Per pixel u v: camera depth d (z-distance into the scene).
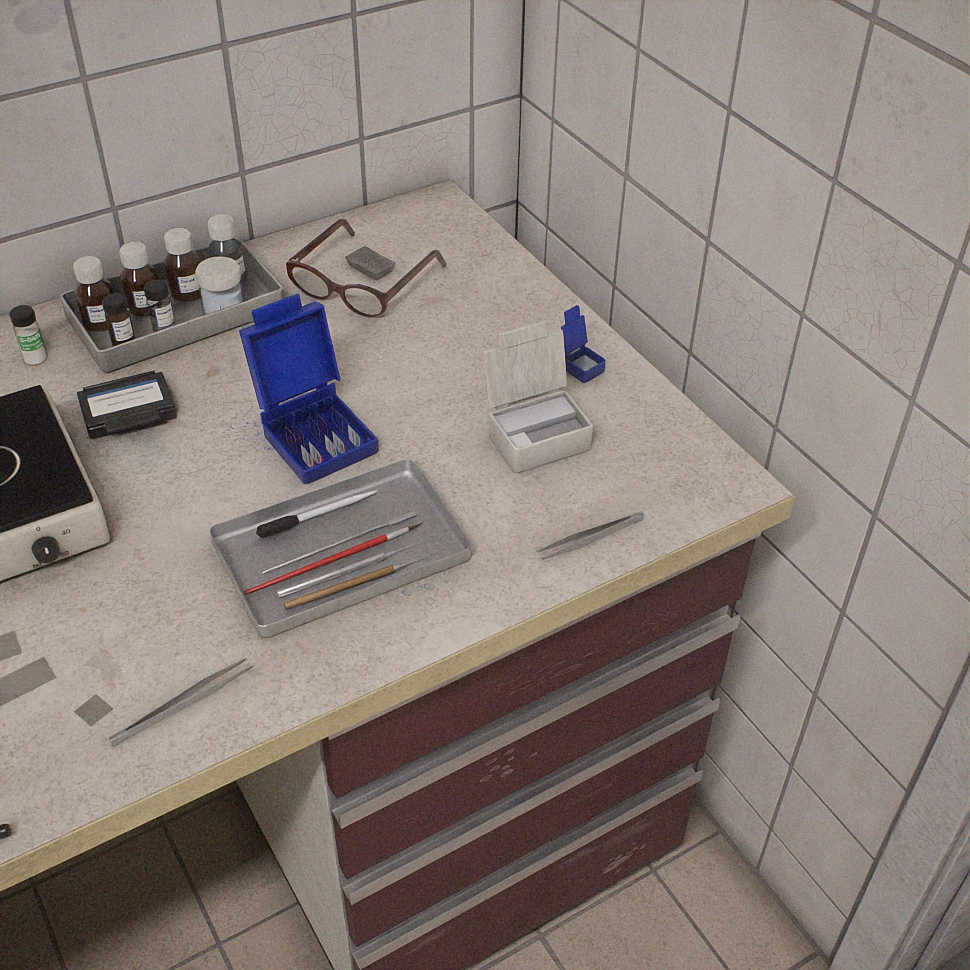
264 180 1.427
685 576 1.221
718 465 1.197
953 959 1.655
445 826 1.282
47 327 1.340
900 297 1.101
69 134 1.273
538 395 1.268
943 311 1.065
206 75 1.310
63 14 1.196
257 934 1.670
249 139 1.384
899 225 1.073
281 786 1.385
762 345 1.299
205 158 1.370
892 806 1.394
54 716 0.984
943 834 1.302
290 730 0.978
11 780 0.943
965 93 0.963
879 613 1.289
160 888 1.716
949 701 1.244
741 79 1.180
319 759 1.127
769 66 1.140
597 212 1.486
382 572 1.083
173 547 1.114
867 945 1.518
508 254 1.447
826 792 1.504
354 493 1.163
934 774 1.279
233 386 1.273
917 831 1.341
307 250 1.392
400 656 1.030
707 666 1.371
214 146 1.367
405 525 1.135
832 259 1.160
